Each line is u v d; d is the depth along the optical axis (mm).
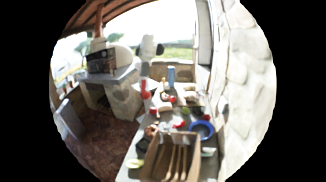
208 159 356
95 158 802
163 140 542
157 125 664
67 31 800
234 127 323
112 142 1262
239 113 311
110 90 1465
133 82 1784
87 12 907
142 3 1852
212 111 742
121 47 1822
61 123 1081
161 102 916
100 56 1457
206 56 1574
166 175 297
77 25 1102
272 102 84
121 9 1833
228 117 428
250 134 171
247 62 257
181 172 306
